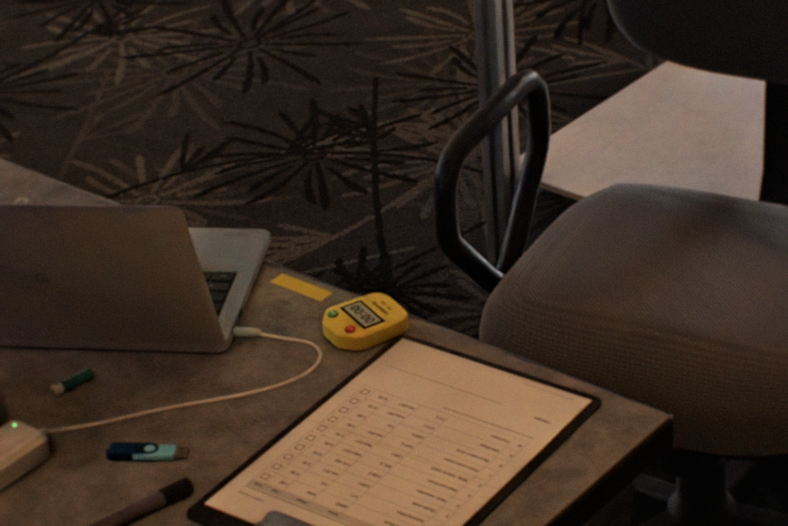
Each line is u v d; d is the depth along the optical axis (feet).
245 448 6.441
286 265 12.126
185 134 13.556
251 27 14.835
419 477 6.236
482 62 10.870
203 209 12.731
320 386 6.691
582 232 8.916
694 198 9.112
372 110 13.661
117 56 14.588
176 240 6.420
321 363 6.799
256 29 14.802
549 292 8.539
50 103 14.054
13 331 6.927
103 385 6.778
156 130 13.629
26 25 15.116
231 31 14.802
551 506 6.105
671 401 8.108
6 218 6.431
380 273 11.985
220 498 6.216
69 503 6.270
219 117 13.722
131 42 14.762
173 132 13.590
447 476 6.231
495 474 6.224
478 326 11.462
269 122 13.617
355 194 12.760
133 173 13.167
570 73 13.912
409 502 6.140
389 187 12.804
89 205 6.346
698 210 9.012
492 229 11.366
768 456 8.028
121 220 6.371
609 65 13.971
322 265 12.100
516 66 14.050
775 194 9.485
